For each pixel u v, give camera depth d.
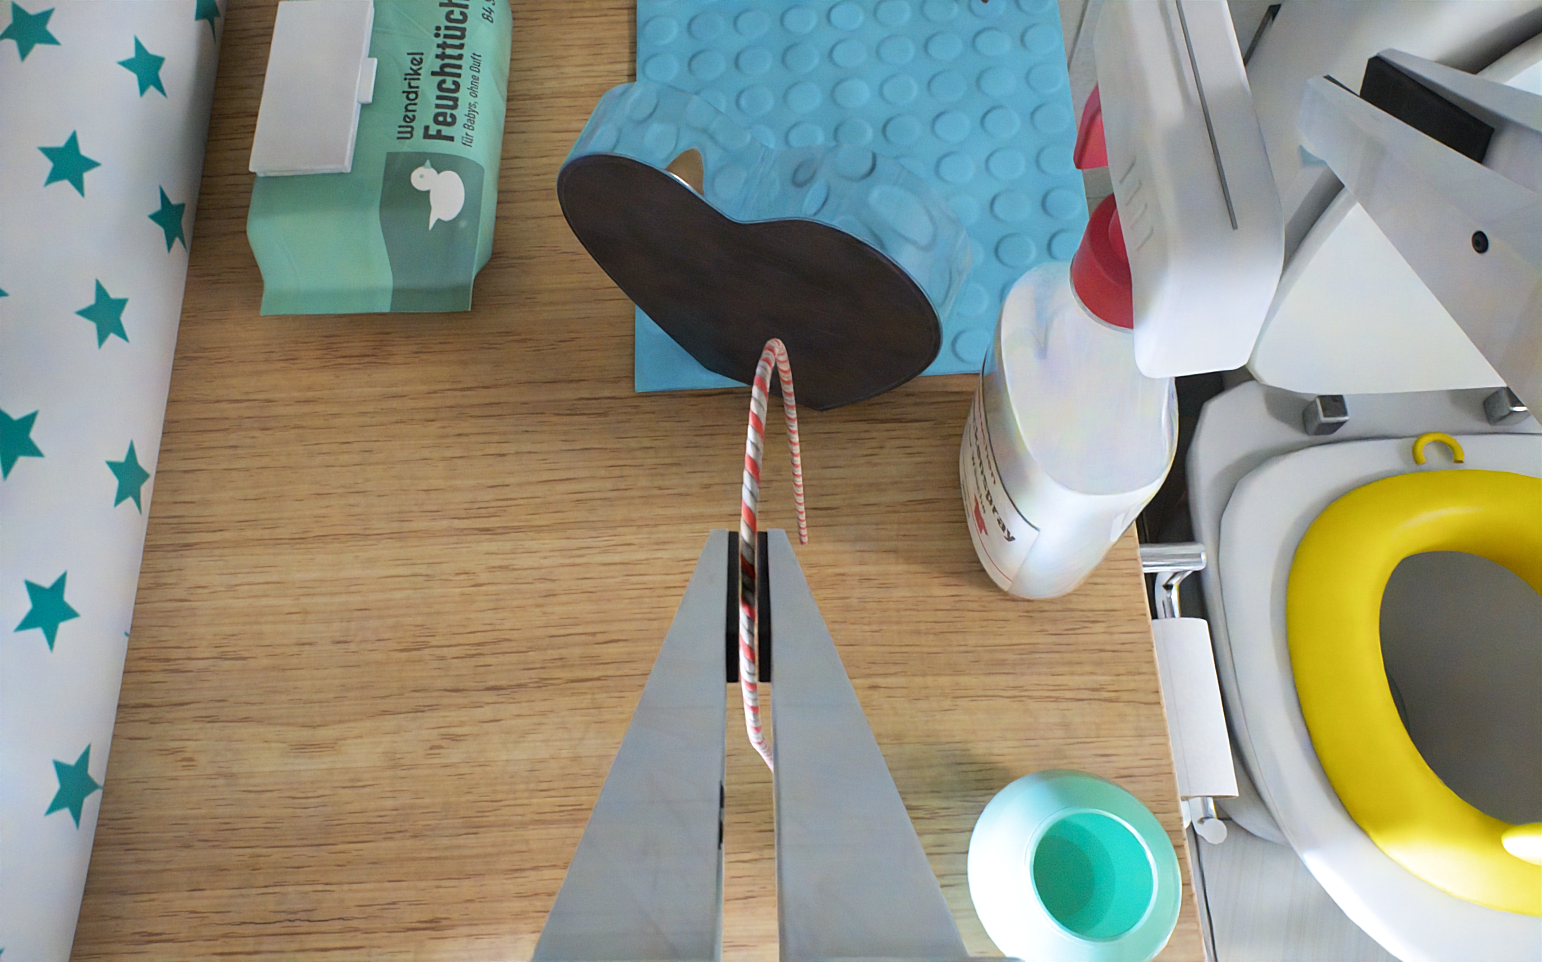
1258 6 0.765
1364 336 0.830
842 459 0.481
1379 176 0.214
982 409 0.390
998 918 0.414
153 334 0.496
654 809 0.130
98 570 0.450
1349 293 0.778
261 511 0.490
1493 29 0.602
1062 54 0.542
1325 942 1.215
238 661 0.467
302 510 0.489
